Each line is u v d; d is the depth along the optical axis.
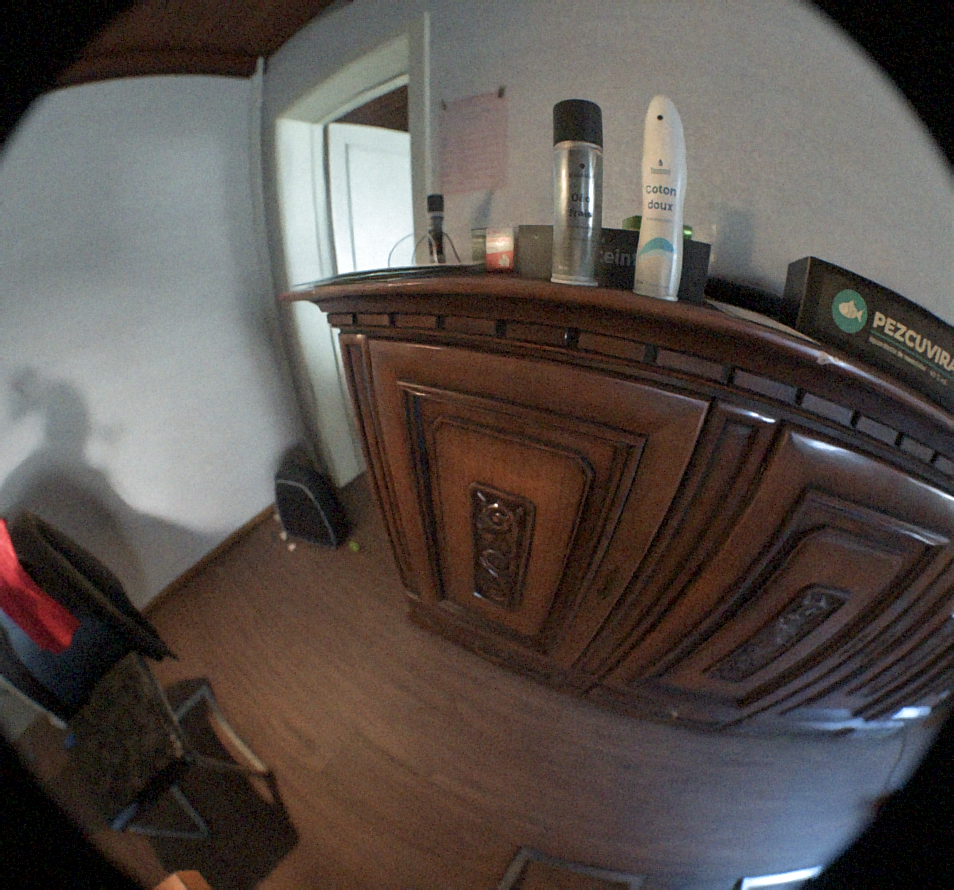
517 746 0.716
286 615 1.104
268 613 1.098
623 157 0.466
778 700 0.385
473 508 0.565
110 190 0.425
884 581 0.181
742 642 0.388
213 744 0.556
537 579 0.585
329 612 1.145
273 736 0.662
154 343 0.861
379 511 0.787
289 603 1.157
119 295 0.653
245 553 1.365
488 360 0.404
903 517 0.148
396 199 1.385
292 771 0.570
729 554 0.340
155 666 0.722
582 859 0.348
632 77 0.336
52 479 0.509
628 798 0.498
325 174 1.090
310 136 0.922
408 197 1.427
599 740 0.696
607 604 0.515
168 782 0.221
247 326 1.254
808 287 0.188
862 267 0.264
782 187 0.308
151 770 0.211
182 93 0.422
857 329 0.157
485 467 0.507
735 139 0.310
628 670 0.595
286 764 0.586
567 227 0.241
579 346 0.327
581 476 0.422
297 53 0.537
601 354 0.326
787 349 0.168
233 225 0.989
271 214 1.052
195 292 0.960
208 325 1.070
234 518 1.414
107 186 0.404
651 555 0.426
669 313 0.215
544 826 0.469
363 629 1.093
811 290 0.187
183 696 0.668
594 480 0.422
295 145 0.891
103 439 0.725
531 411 0.402
